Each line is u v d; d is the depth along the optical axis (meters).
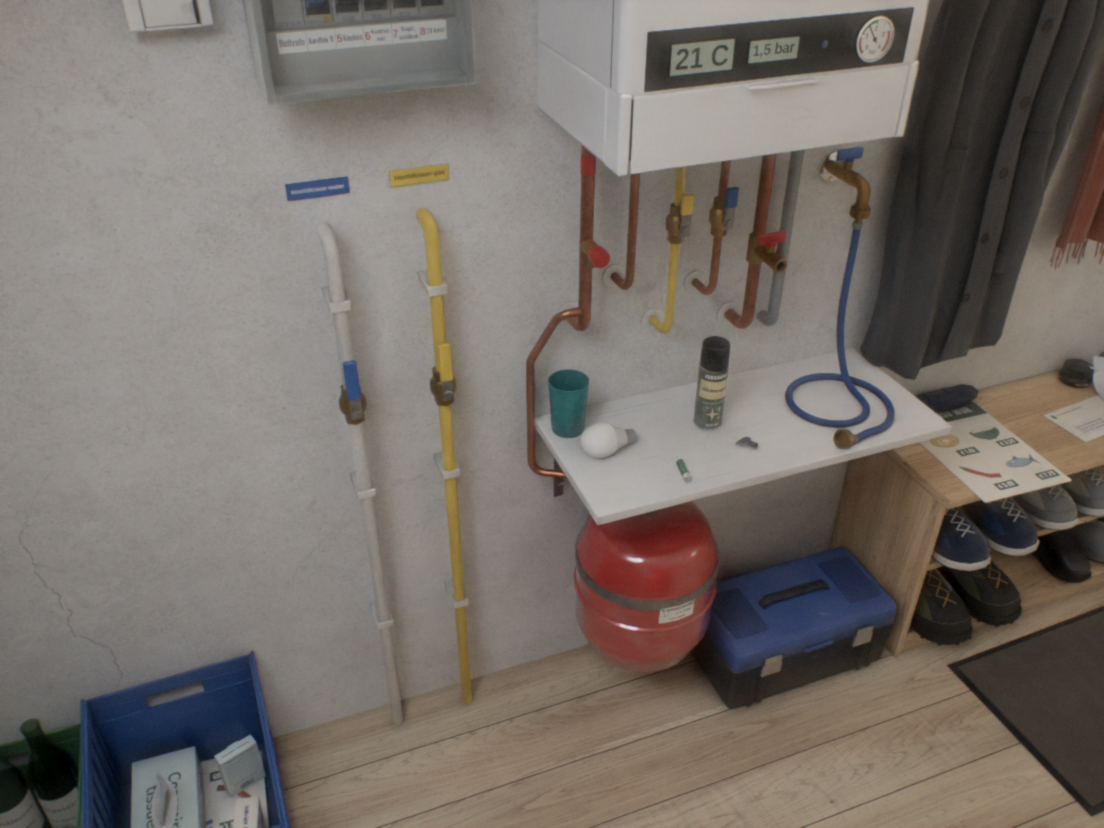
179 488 1.575
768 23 1.174
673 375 1.836
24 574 1.556
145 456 1.521
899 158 1.750
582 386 1.703
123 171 1.281
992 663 2.137
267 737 1.657
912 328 1.870
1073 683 2.092
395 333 1.565
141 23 1.165
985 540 2.005
